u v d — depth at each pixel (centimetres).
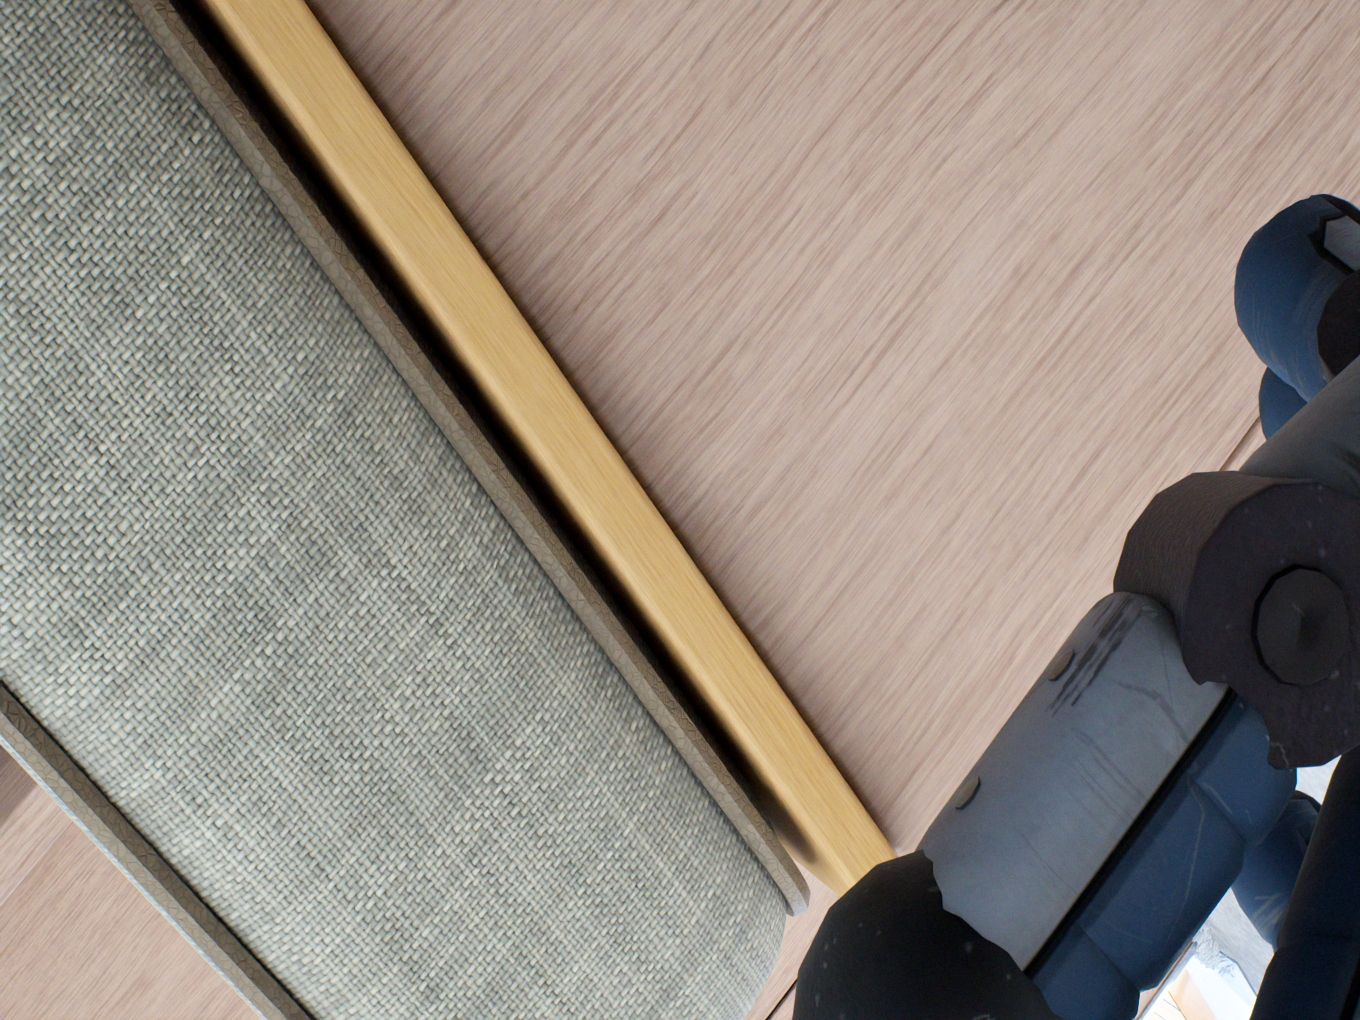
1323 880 11.0
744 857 36.9
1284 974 10.9
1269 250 14.5
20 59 27.7
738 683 35.7
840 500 37.4
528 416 32.8
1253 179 41.0
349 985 33.0
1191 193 40.3
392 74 31.8
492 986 34.1
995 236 38.1
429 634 32.3
